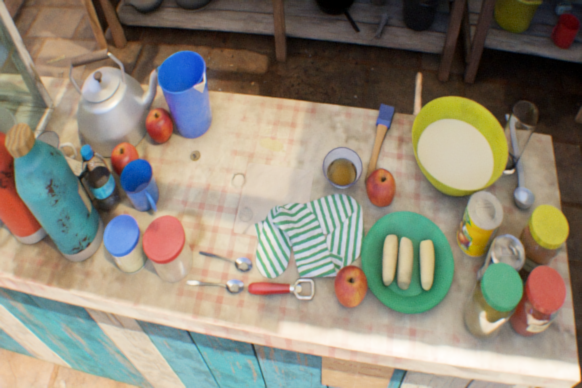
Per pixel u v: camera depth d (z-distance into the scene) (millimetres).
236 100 1266
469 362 924
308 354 1120
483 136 1109
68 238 990
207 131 1221
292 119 1227
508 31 2379
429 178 1031
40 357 1791
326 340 959
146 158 1190
